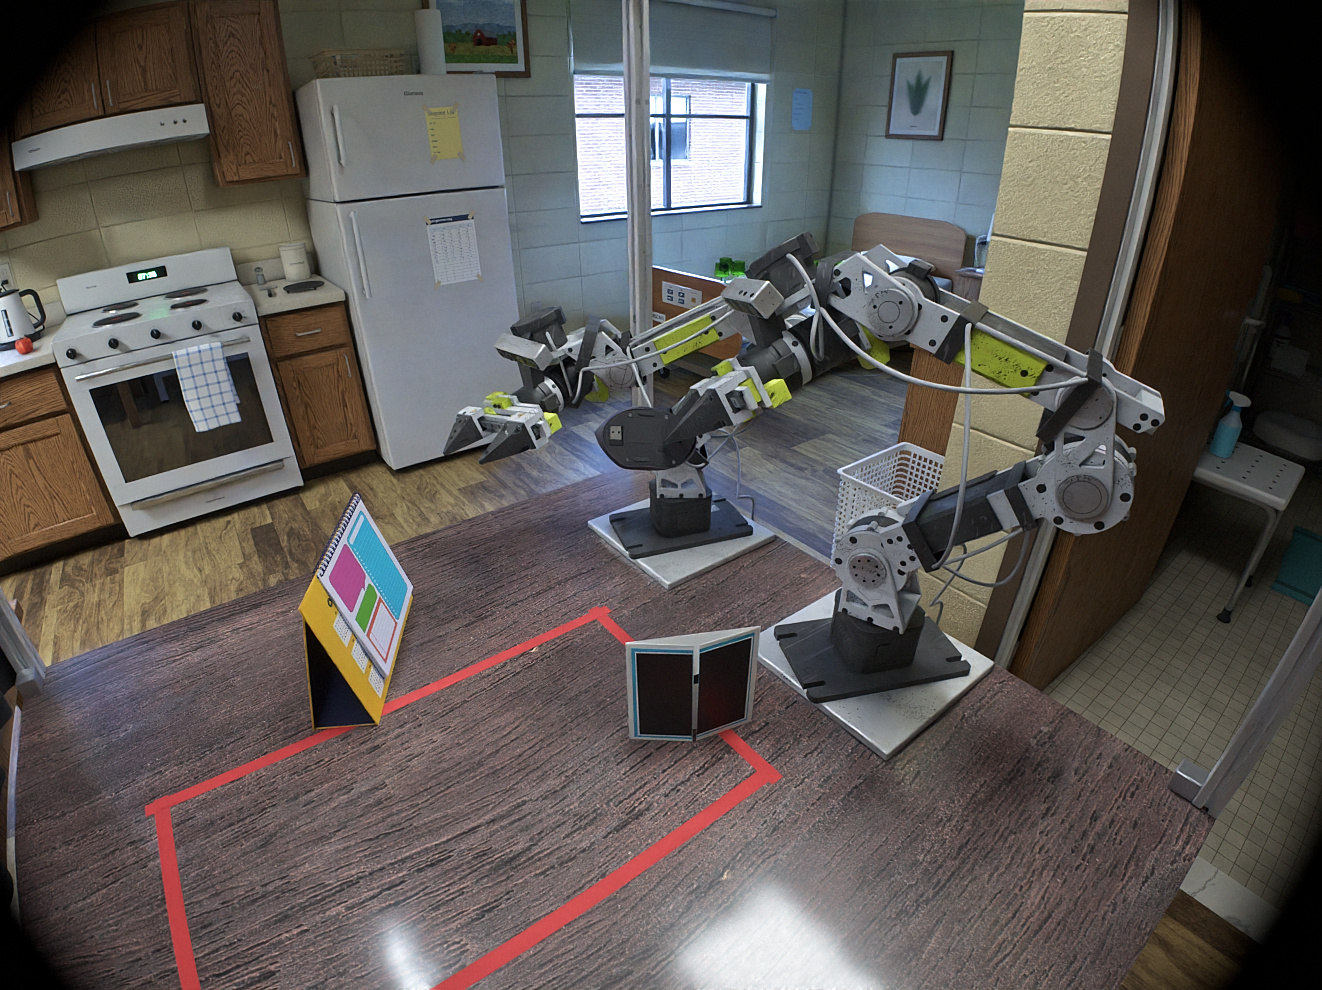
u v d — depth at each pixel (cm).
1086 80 99.4
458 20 299.6
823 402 380.7
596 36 342.4
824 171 486.2
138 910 52.4
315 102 229.3
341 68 245.9
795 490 288.8
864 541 70.4
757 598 92.2
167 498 254.6
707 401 60.7
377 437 310.6
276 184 286.8
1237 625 201.3
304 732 71.9
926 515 65.4
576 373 92.0
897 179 450.0
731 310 79.4
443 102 249.4
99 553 252.2
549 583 96.0
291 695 76.9
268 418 269.5
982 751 68.3
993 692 75.6
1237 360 238.1
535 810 63.6
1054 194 111.1
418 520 271.5
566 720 73.6
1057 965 48.3
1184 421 158.3
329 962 50.2
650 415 63.4
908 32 402.9
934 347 57.6
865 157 464.3
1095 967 47.7
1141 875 54.3
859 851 59.0
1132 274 109.2
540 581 96.5
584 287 407.9
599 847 60.1
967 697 75.1
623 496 118.5
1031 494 58.0
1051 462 55.8
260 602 92.7
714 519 106.7
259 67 238.7
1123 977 46.5
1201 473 195.3
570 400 91.1
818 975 49.5
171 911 52.7
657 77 373.7
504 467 313.3
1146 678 183.5
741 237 465.6
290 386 274.2
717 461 315.3
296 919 53.2
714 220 445.4
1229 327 153.3
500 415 89.0
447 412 307.4
